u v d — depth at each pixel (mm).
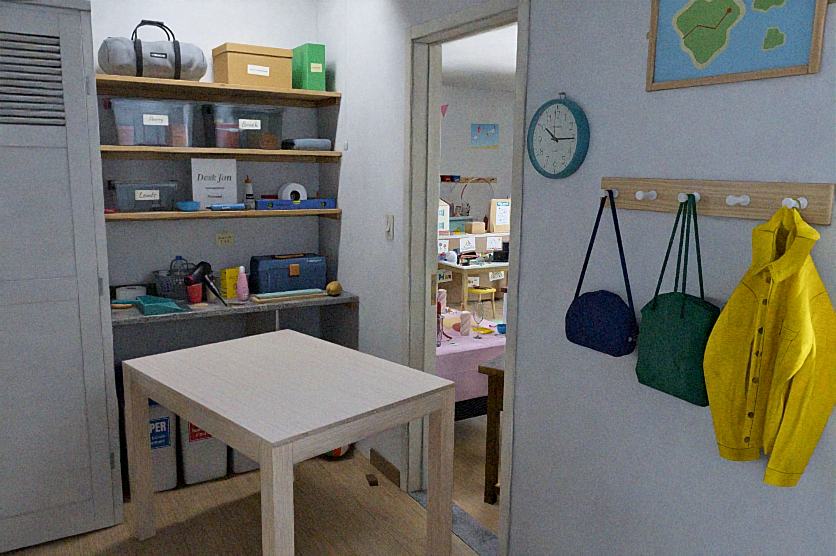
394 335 3190
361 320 3497
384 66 3079
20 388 2589
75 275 2630
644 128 1831
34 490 2670
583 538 2161
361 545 2745
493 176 9888
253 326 3655
